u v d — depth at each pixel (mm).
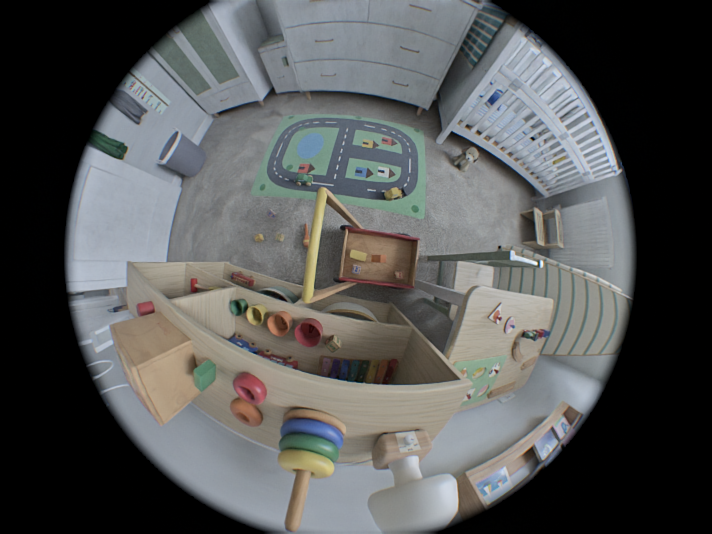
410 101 698
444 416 154
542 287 435
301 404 157
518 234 792
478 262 532
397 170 799
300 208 797
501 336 295
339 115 820
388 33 259
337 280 690
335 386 161
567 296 273
